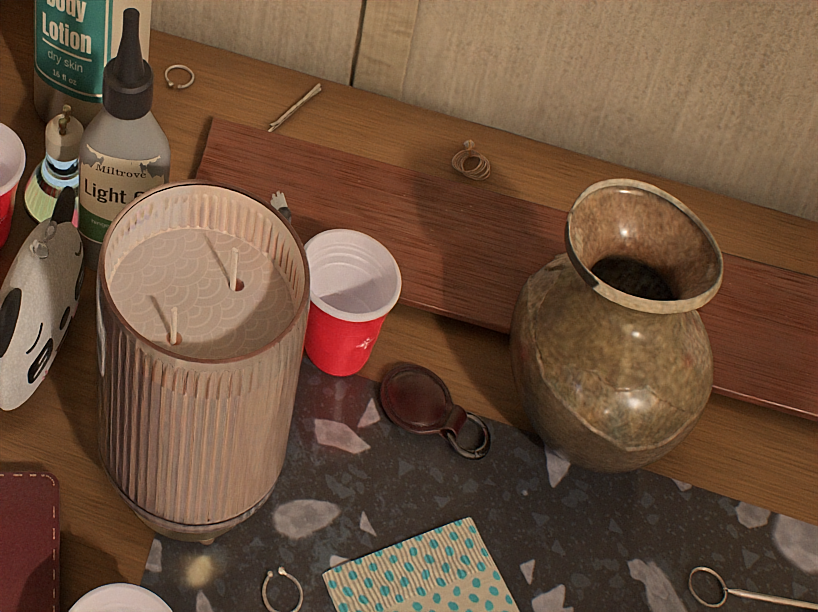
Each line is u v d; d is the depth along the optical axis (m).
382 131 0.850
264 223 0.618
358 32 0.867
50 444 0.676
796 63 0.787
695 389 0.638
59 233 0.688
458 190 0.806
